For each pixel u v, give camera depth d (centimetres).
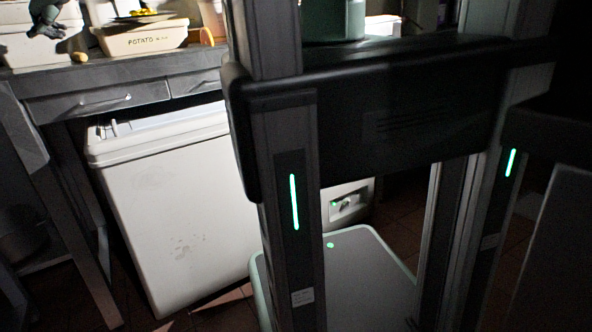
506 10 41.7
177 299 110.4
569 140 25.0
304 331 52.0
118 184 86.8
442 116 42.9
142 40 92.9
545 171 185.5
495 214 53.0
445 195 58.4
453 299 62.4
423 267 70.5
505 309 110.2
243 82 34.3
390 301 86.7
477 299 62.4
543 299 30.9
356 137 40.7
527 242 137.2
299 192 40.3
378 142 41.9
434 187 61.2
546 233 28.8
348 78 37.0
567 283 28.6
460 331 65.7
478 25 46.1
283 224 41.7
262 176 38.1
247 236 116.5
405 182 187.9
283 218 41.3
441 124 43.4
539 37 42.6
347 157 41.6
